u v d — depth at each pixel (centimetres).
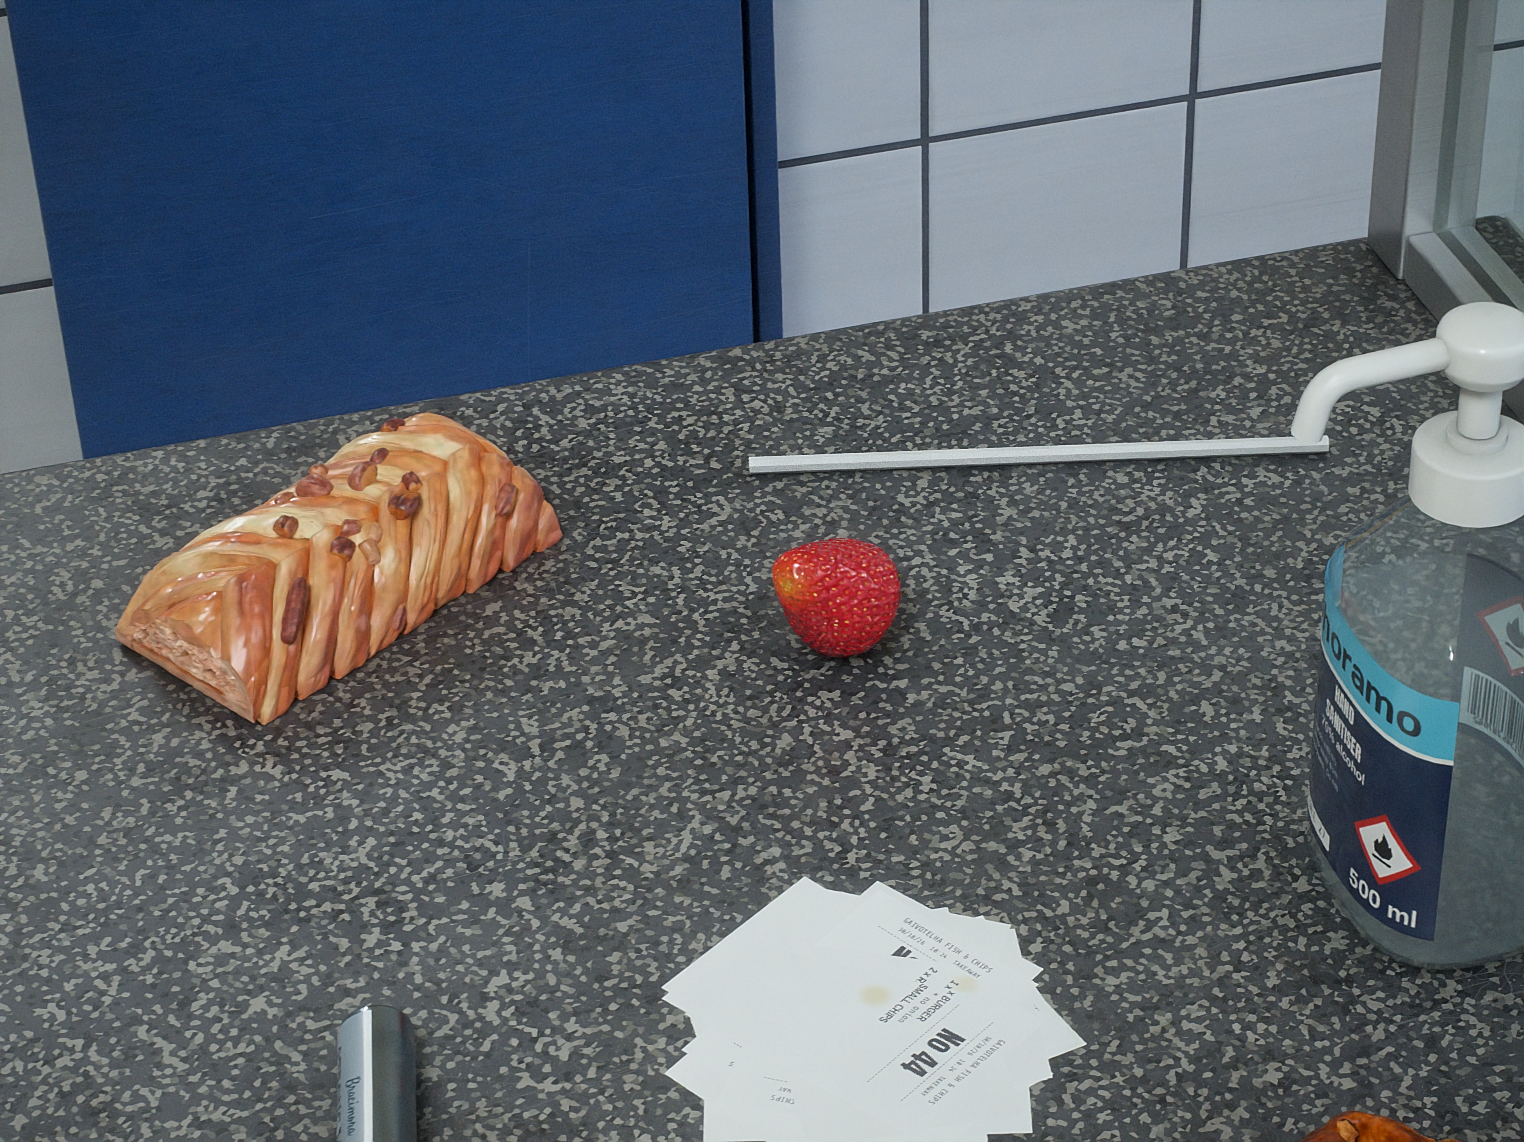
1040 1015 97.4
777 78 244.0
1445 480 92.6
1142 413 122.9
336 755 108.8
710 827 105.4
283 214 225.7
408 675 111.9
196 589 110.7
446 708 110.5
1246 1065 96.6
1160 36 250.6
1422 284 127.7
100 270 224.4
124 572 116.9
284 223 226.1
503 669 112.0
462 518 114.5
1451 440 93.1
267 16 217.6
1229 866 103.3
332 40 219.7
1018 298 129.4
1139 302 128.8
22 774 108.4
